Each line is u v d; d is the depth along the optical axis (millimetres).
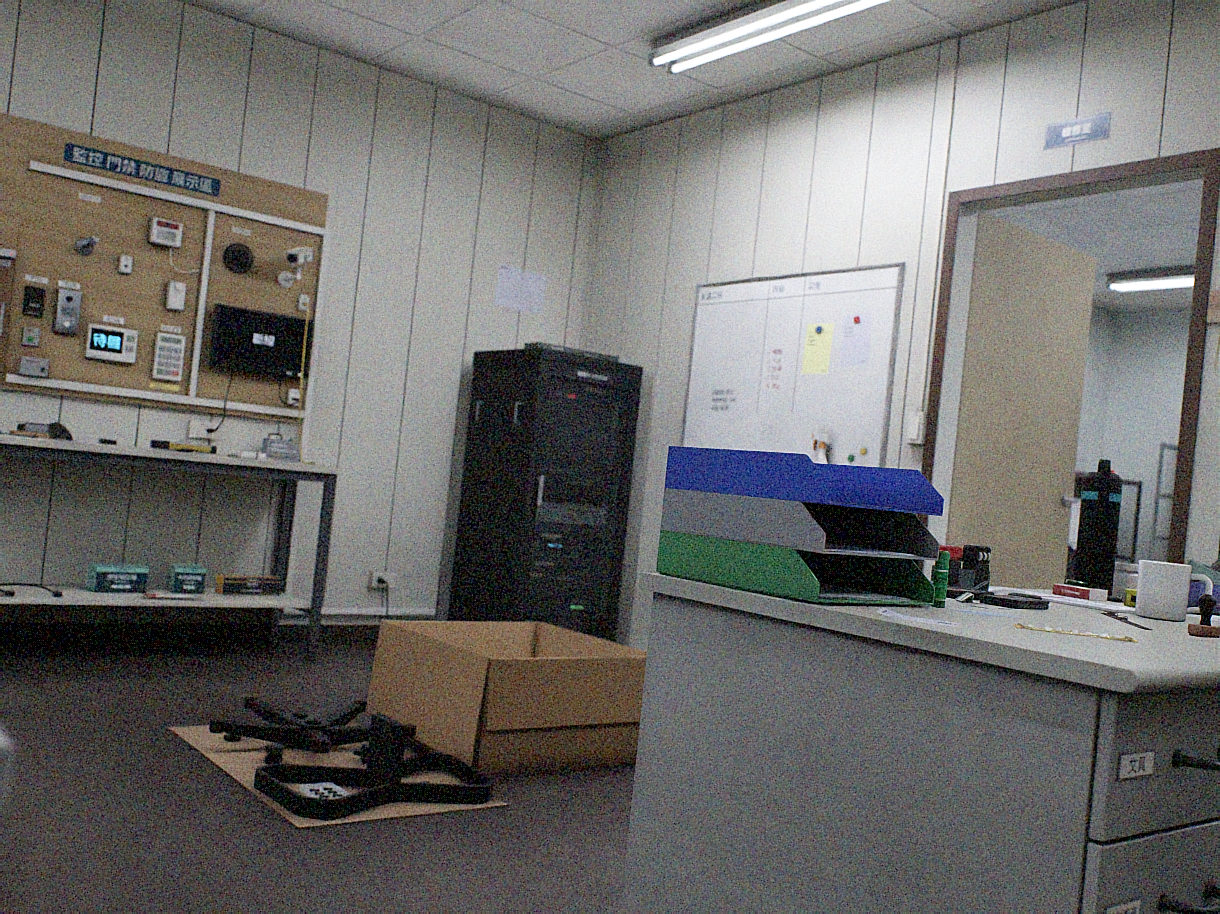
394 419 5484
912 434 4293
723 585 1669
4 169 4390
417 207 5501
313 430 5237
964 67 4307
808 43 4544
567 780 3311
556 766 3409
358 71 5282
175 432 4861
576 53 4906
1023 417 4658
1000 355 4526
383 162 5381
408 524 5558
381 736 2970
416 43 4982
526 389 5226
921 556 1698
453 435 5685
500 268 5802
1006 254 4514
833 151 4794
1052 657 1229
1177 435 8933
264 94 5020
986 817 1296
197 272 4853
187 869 2325
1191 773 1301
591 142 6109
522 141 5844
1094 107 3870
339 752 3338
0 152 4379
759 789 1574
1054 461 4831
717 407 5198
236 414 4986
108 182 4603
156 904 2136
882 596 1669
